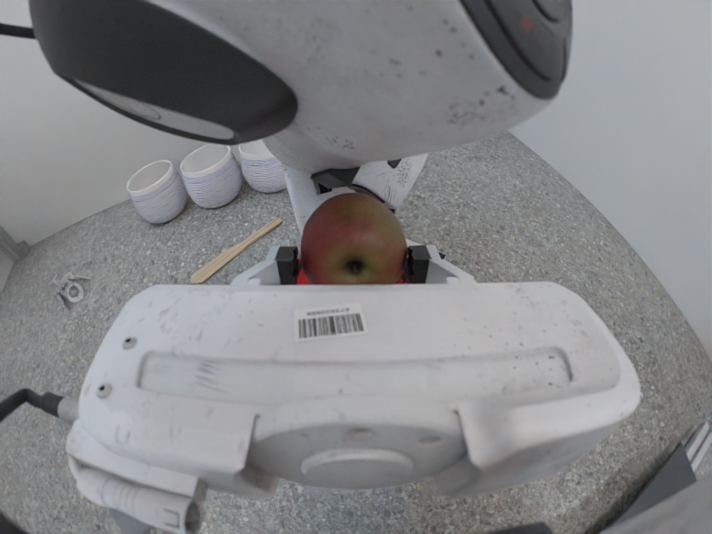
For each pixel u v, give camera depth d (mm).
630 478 190
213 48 53
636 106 294
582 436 54
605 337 78
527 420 54
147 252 406
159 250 407
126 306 100
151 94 57
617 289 341
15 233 396
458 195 461
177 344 86
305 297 106
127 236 431
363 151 102
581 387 67
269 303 103
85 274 383
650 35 209
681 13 143
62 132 331
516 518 194
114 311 341
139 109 80
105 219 467
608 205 421
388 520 207
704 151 209
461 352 85
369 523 206
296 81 69
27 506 155
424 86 53
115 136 393
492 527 192
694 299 277
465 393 76
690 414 211
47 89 264
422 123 68
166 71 54
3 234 370
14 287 369
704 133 199
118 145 408
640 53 242
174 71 54
